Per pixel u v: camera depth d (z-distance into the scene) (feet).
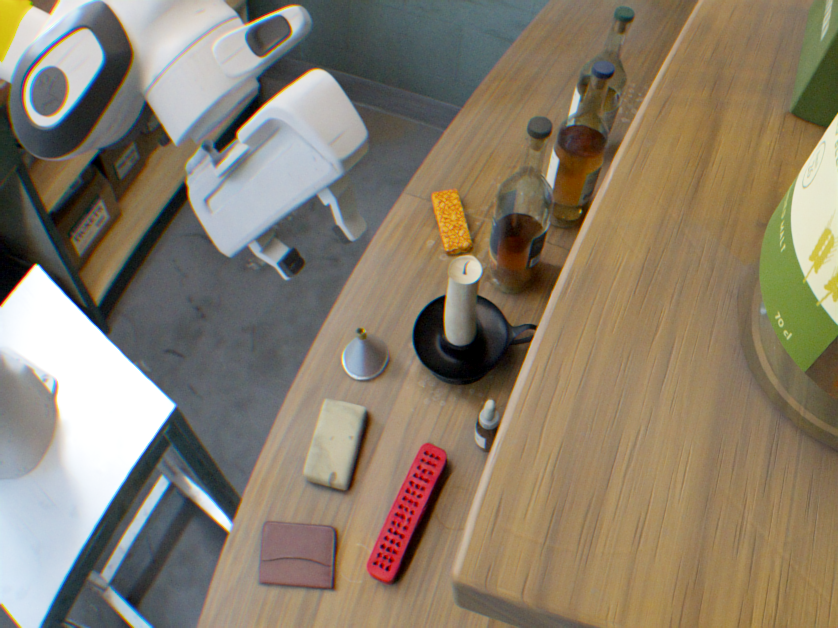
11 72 0.788
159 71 0.912
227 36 0.988
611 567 0.593
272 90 6.229
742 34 1.022
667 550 0.622
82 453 1.906
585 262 0.716
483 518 0.562
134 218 4.505
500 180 3.442
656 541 0.621
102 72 0.793
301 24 1.093
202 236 5.242
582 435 0.634
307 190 1.228
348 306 2.798
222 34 0.989
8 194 2.733
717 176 0.850
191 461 2.504
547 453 0.612
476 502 0.567
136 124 1.115
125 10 0.789
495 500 0.573
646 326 0.713
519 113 3.694
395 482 2.599
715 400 0.710
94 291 4.083
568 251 3.404
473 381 2.929
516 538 0.568
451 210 3.184
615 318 0.702
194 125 1.039
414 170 6.663
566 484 0.608
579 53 4.119
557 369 0.651
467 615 2.514
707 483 0.667
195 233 5.212
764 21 1.066
